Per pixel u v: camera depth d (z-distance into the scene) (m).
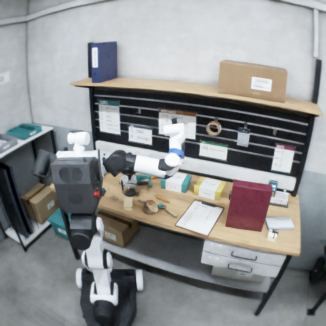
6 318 1.488
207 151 2.024
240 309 1.879
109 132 2.297
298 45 1.469
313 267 2.142
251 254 1.490
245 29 1.567
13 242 2.433
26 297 1.803
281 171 1.857
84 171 1.192
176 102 1.964
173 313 1.873
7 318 1.493
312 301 1.813
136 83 1.793
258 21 1.505
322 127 1.637
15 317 1.543
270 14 1.447
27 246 2.423
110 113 2.209
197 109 1.912
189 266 2.106
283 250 1.379
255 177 1.931
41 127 2.437
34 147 2.800
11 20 1.920
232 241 1.484
